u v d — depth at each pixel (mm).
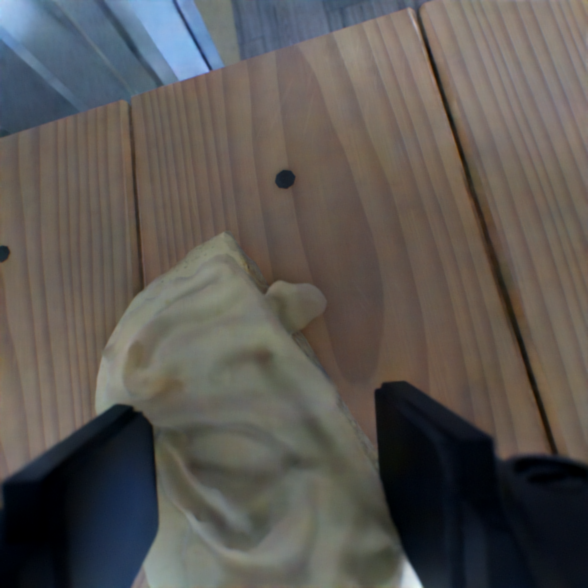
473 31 140
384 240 130
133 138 162
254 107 152
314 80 149
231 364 75
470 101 134
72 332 147
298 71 151
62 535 51
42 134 171
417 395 77
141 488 79
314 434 70
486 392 114
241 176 146
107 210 155
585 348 111
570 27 133
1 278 159
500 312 118
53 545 51
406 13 147
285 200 140
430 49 144
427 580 64
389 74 143
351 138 140
